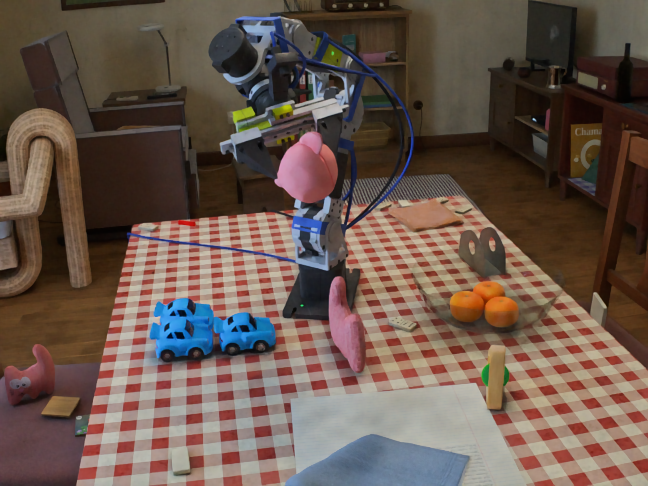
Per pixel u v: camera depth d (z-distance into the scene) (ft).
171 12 14.860
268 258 5.107
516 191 13.968
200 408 3.417
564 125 12.880
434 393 3.488
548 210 12.911
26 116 9.320
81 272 10.268
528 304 4.335
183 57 15.275
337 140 3.313
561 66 13.585
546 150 14.387
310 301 4.389
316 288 4.390
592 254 10.994
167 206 11.772
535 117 14.487
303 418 3.328
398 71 15.865
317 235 4.180
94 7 14.434
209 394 3.529
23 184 9.486
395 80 16.200
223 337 3.846
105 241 12.054
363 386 3.568
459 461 2.987
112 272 10.839
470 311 4.036
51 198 14.389
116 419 3.334
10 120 15.041
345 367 3.739
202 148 16.130
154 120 13.316
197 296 4.563
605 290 6.295
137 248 5.345
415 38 16.071
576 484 2.823
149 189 11.594
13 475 4.322
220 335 3.878
